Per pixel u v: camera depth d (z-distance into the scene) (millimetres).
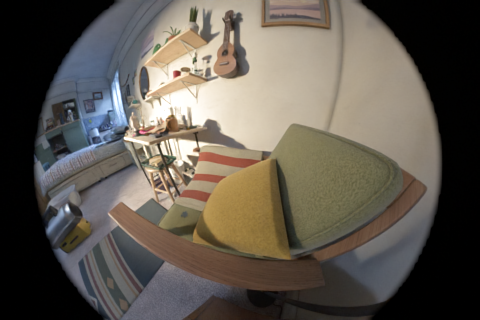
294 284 108
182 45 421
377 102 132
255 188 258
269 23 272
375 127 156
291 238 164
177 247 163
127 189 906
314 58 316
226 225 215
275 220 174
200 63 553
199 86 658
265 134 664
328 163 153
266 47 377
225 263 151
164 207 799
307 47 296
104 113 1620
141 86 888
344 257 159
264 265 149
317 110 455
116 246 357
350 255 143
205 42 434
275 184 269
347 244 103
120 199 747
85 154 619
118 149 1126
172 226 336
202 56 518
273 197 223
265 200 215
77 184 517
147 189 973
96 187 777
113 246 345
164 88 613
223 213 249
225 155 610
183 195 480
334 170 135
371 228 75
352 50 156
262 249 146
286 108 528
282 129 601
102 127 1685
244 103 613
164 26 394
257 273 135
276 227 162
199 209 421
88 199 565
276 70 436
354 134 257
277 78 459
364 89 173
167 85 562
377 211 62
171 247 159
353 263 119
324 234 112
